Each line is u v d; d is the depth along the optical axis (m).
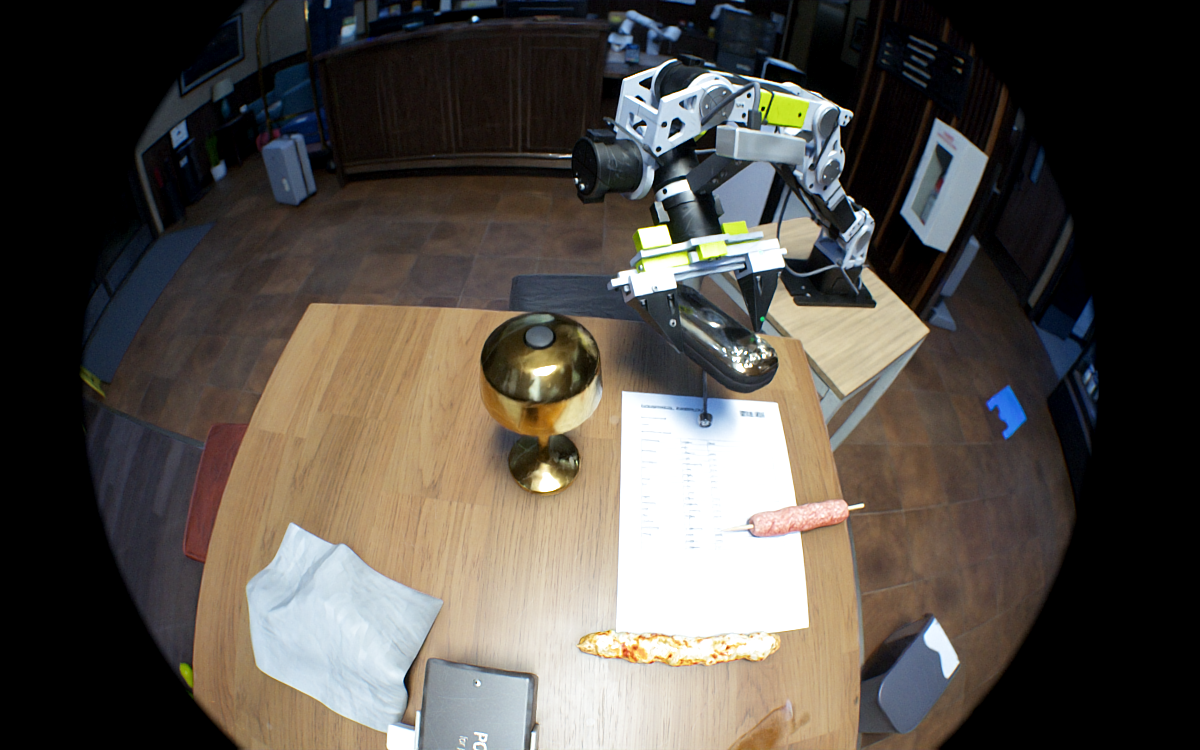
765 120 0.381
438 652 0.355
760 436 0.532
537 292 1.055
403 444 0.496
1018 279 2.674
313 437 0.488
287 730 0.254
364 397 0.531
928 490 1.476
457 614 0.383
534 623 0.385
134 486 1.155
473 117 2.360
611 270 2.163
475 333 0.609
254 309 1.898
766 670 0.355
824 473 0.502
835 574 0.419
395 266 2.117
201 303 1.924
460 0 3.193
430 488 0.465
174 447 1.341
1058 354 2.284
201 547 0.579
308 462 0.466
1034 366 2.094
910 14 1.332
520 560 0.425
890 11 1.527
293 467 0.459
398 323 0.614
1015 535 1.280
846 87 4.274
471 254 2.192
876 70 1.971
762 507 0.472
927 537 1.340
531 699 0.279
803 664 0.355
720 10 3.049
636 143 0.392
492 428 0.519
